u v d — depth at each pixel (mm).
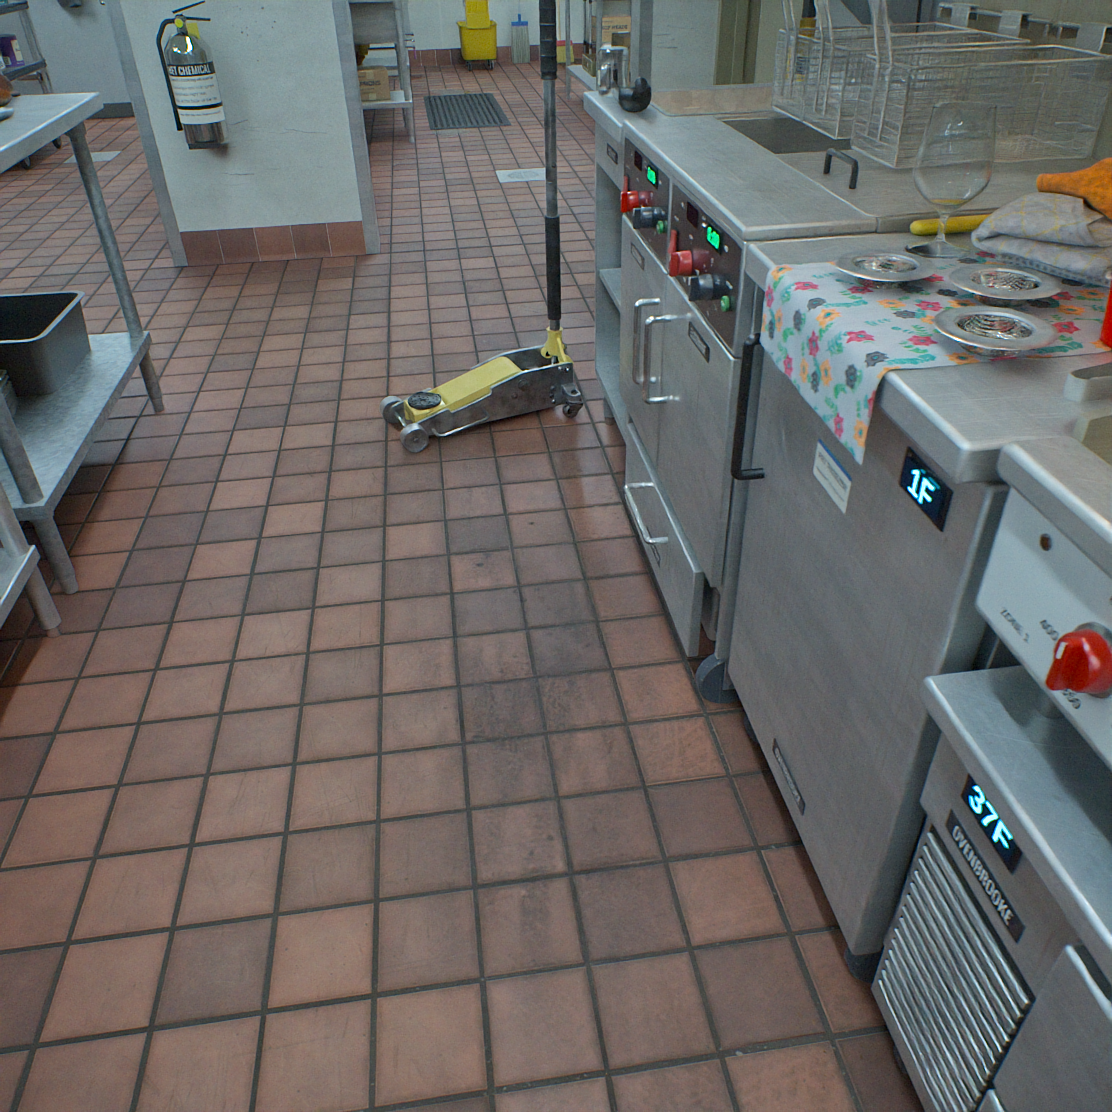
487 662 1873
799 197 1317
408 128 6194
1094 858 692
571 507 2359
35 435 2214
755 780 1602
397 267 4017
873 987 1176
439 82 8531
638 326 1722
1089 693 641
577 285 3771
